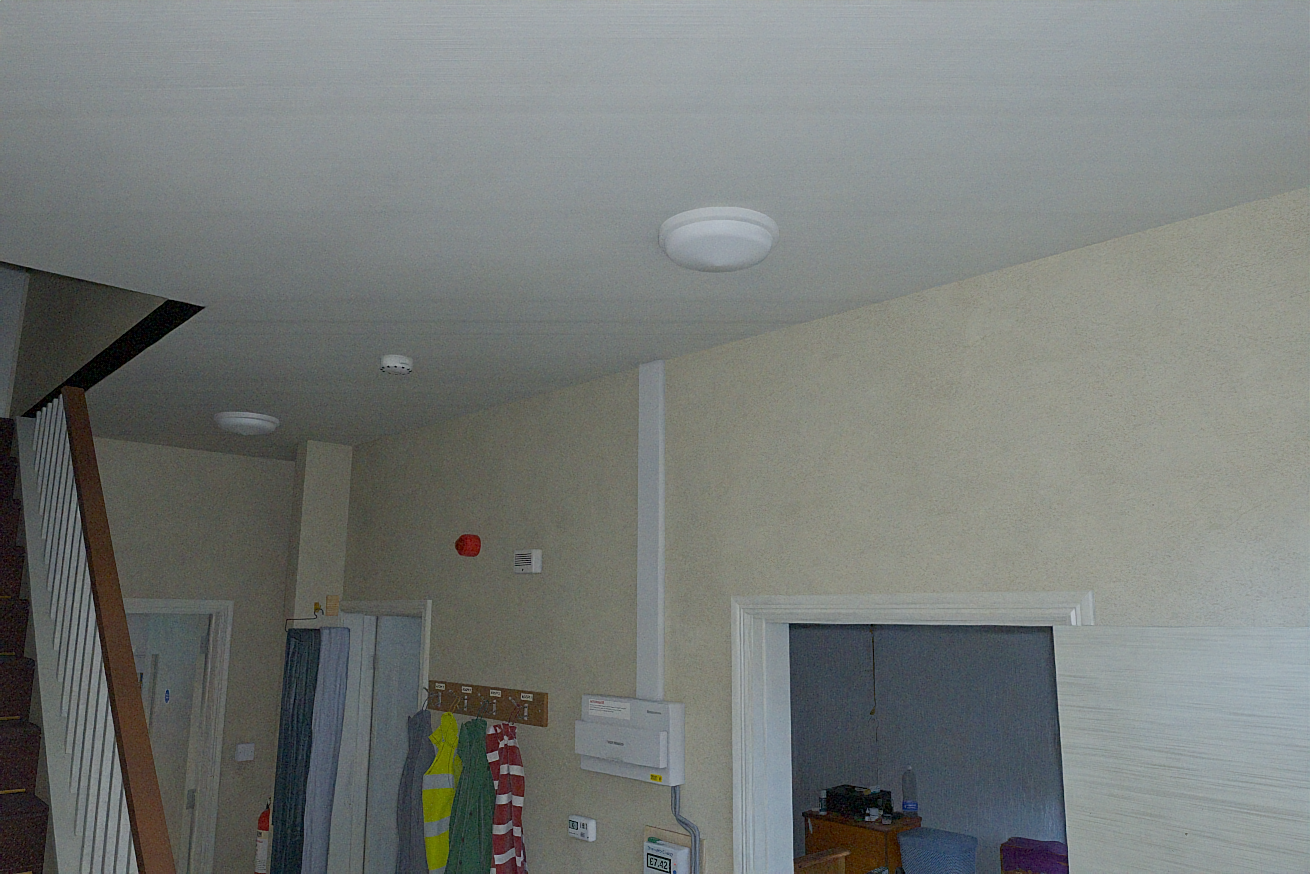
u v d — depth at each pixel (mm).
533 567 3313
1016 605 2042
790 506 2560
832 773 6634
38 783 2789
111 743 2440
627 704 2829
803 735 6862
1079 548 1973
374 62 1377
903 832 5547
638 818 2818
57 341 3532
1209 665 1660
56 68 1385
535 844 3157
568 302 2456
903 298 2386
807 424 2557
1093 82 1415
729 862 2540
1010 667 5798
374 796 4377
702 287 2337
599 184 1775
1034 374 2101
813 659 6893
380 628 4525
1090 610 1919
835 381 2507
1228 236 1841
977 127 1553
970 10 1248
